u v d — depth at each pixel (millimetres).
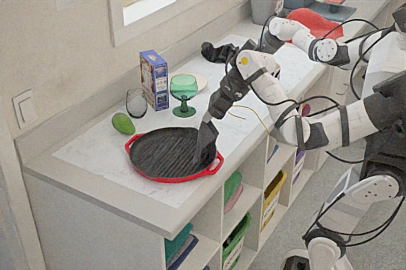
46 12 1562
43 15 1555
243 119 1890
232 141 1765
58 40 1641
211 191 1551
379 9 2954
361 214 1612
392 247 2560
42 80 1632
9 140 1564
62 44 1661
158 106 1928
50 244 1823
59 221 1702
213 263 1969
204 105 1978
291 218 2732
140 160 1659
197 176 1565
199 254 1839
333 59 1667
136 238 1497
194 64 2294
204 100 2012
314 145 1273
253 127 1843
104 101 1914
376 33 1592
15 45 1497
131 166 1640
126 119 1763
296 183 2803
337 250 1696
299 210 2786
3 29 1444
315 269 1770
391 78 1197
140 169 1617
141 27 1981
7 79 1509
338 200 1590
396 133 1245
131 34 1939
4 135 1540
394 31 1504
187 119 1889
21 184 1666
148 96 1964
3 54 1469
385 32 1439
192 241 1842
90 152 1706
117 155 1692
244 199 2096
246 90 1458
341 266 1821
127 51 1978
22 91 1573
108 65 1901
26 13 1497
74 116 1790
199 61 2321
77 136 1791
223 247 2346
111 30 1846
